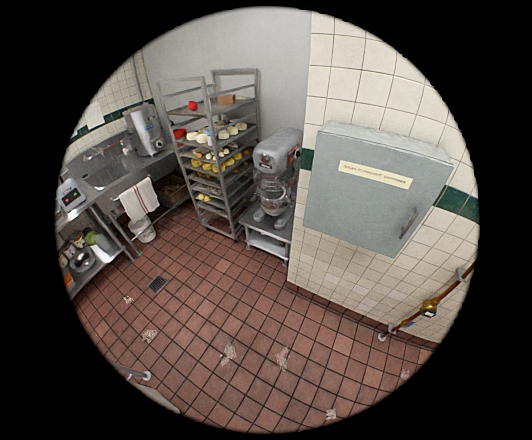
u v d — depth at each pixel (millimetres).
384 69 514
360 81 575
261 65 1439
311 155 846
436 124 528
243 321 1598
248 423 1051
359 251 1062
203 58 1613
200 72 1728
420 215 598
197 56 1623
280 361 1366
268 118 1726
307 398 1172
